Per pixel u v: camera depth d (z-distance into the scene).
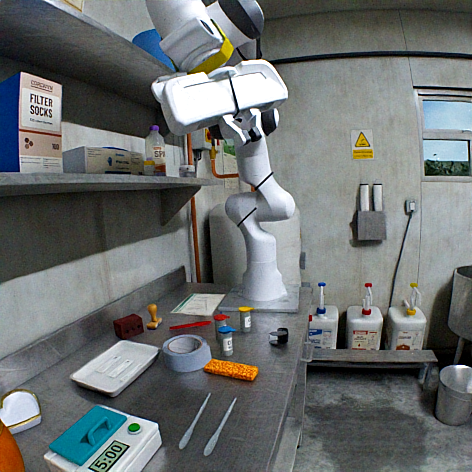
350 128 1.920
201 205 1.601
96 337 0.827
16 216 0.596
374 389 1.699
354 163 1.956
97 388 0.544
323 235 2.118
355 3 1.629
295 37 1.912
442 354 1.919
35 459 0.355
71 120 0.741
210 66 0.402
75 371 0.601
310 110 1.990
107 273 0.908
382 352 1.699
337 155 1.986
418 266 1.912
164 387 0.591
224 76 0.390
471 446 1.014
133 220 1.040
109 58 0.647
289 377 0.604
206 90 0.378
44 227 0.676
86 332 0.789
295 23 1.888
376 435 1.300
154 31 0.834
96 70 0.703
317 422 1.490
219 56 0.386
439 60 1.590
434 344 1.939
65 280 0.742
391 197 1.907
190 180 0.942
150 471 0.365
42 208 0.669
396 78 1.735
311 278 2.200
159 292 1.176
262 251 1.037
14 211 0.590
